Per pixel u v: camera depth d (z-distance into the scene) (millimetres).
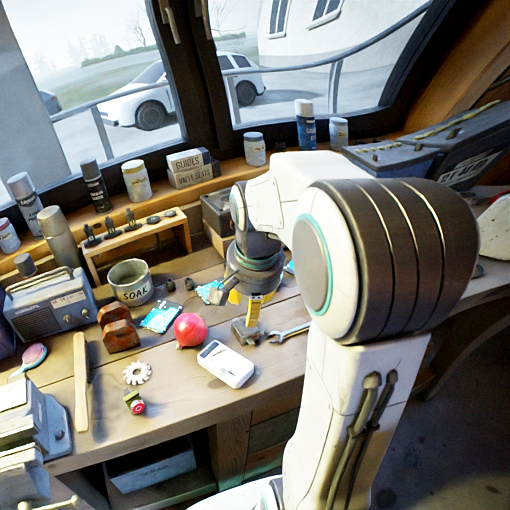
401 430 1145
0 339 857
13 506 572
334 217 128
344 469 203
